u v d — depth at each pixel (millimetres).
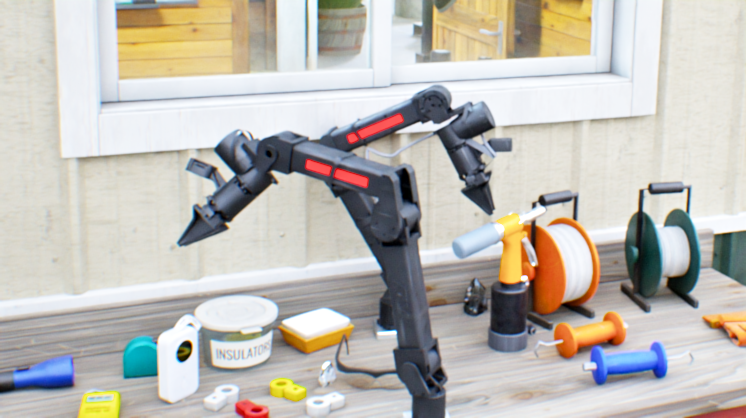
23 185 2310
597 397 2274
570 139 2831
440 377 2134
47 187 2331
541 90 2741
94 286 2411
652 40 2846
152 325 2419
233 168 2150
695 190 3025
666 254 2710
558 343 2433
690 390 2318
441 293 2697
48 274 2366
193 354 2213
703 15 2924
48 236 2351
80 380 2270
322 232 2603
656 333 2591
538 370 2384
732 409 2393
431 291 2685
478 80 2765
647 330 2606
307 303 2558
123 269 2429
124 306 2386
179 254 2474
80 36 2276
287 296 2535
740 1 2964
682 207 3015
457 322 2614
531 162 2798
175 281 2478
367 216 2477
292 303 2543
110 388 2241
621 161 2908
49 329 2331
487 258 2733
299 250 2568
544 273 2601
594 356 2333
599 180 2892
